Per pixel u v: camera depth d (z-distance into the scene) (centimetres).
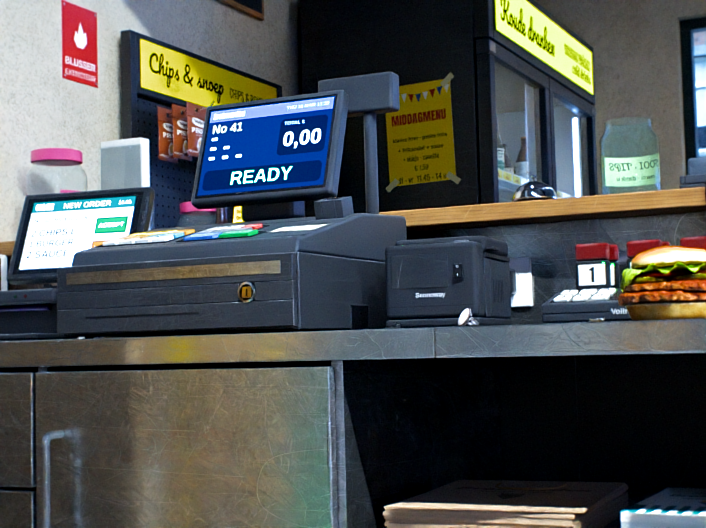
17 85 266.6
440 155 357.1
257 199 202.5
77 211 230.7
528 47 385.1
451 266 180.3
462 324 164.4
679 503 158.7
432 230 217.0
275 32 373.5
